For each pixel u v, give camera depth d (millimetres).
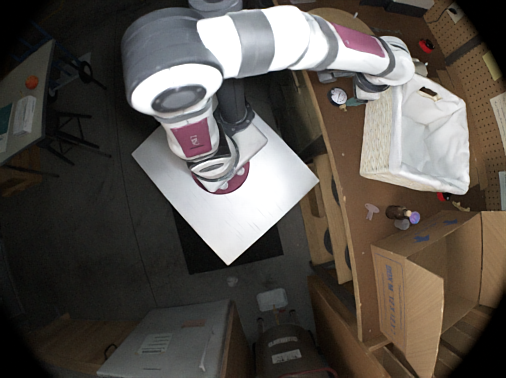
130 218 1532
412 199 645
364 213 643
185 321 1204
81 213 1530
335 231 1030
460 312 469
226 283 1517
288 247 1530
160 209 1536
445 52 656
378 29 666
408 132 637
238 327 1339
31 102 783
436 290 316
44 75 820
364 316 628
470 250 506
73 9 1624
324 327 1199
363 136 636
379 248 583
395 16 679
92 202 1535
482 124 591
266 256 1525
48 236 1518
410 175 439
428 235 507
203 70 143
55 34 1609
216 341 944
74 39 1601
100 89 1574
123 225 1529
